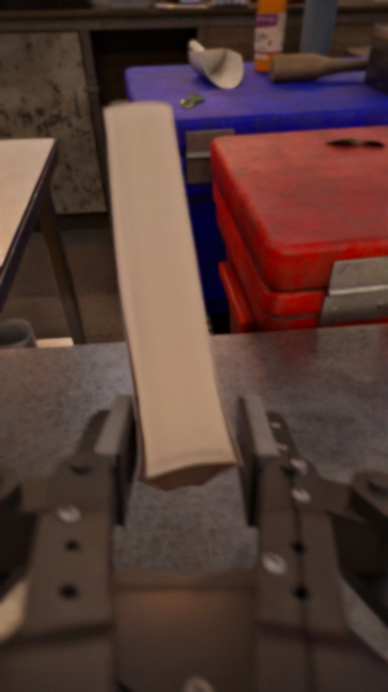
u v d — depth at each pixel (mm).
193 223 958
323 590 64
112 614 65
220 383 460
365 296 524
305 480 98
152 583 73
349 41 1889
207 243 1000
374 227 495
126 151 152
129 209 145
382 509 89
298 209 529
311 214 520
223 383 460
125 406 132
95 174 2144
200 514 356
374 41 912
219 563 328
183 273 138
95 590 63
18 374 471
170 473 128
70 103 1929
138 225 143
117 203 145
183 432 122
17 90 1877
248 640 63
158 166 151
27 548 96
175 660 60
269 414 138
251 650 62
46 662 51
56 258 1157
